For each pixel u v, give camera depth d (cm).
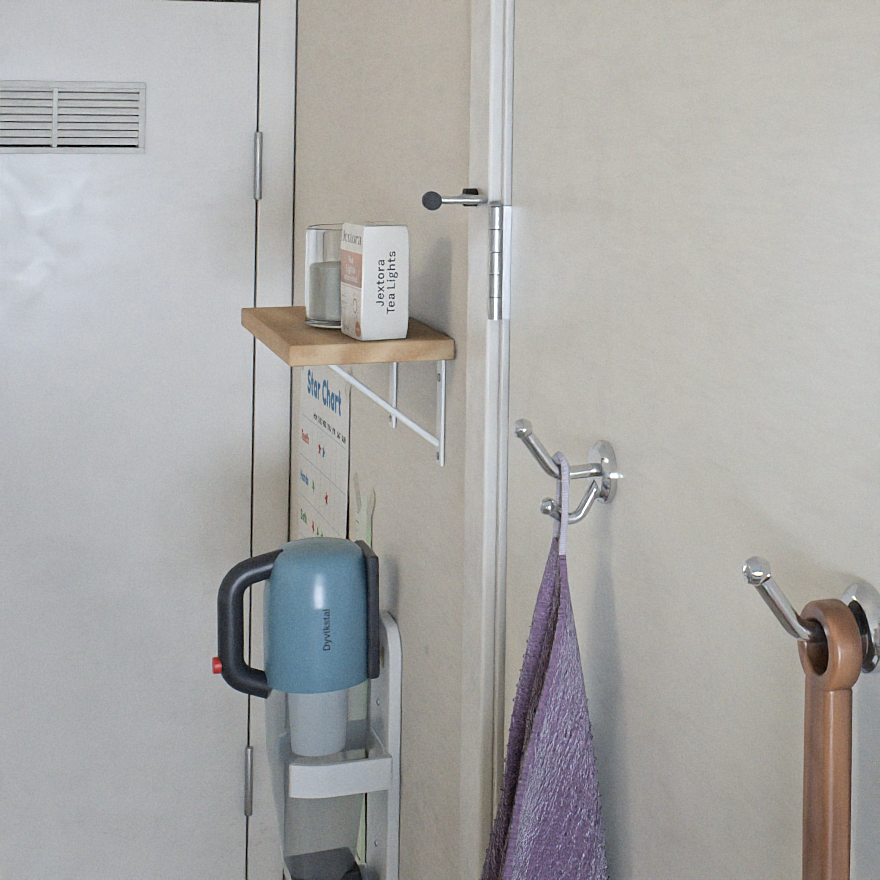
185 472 219.2
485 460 136.4
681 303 103.3
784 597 79.4
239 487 221.7
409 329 154.7
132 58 216.7
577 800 110.2
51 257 213.3
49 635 213.3
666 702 104.6
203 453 220.0
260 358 222.2
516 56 135.3
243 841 221.9
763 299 92.7
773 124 91.8
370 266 146.8
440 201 133.6
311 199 213.2
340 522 192.4
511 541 134.6
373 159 180.8
